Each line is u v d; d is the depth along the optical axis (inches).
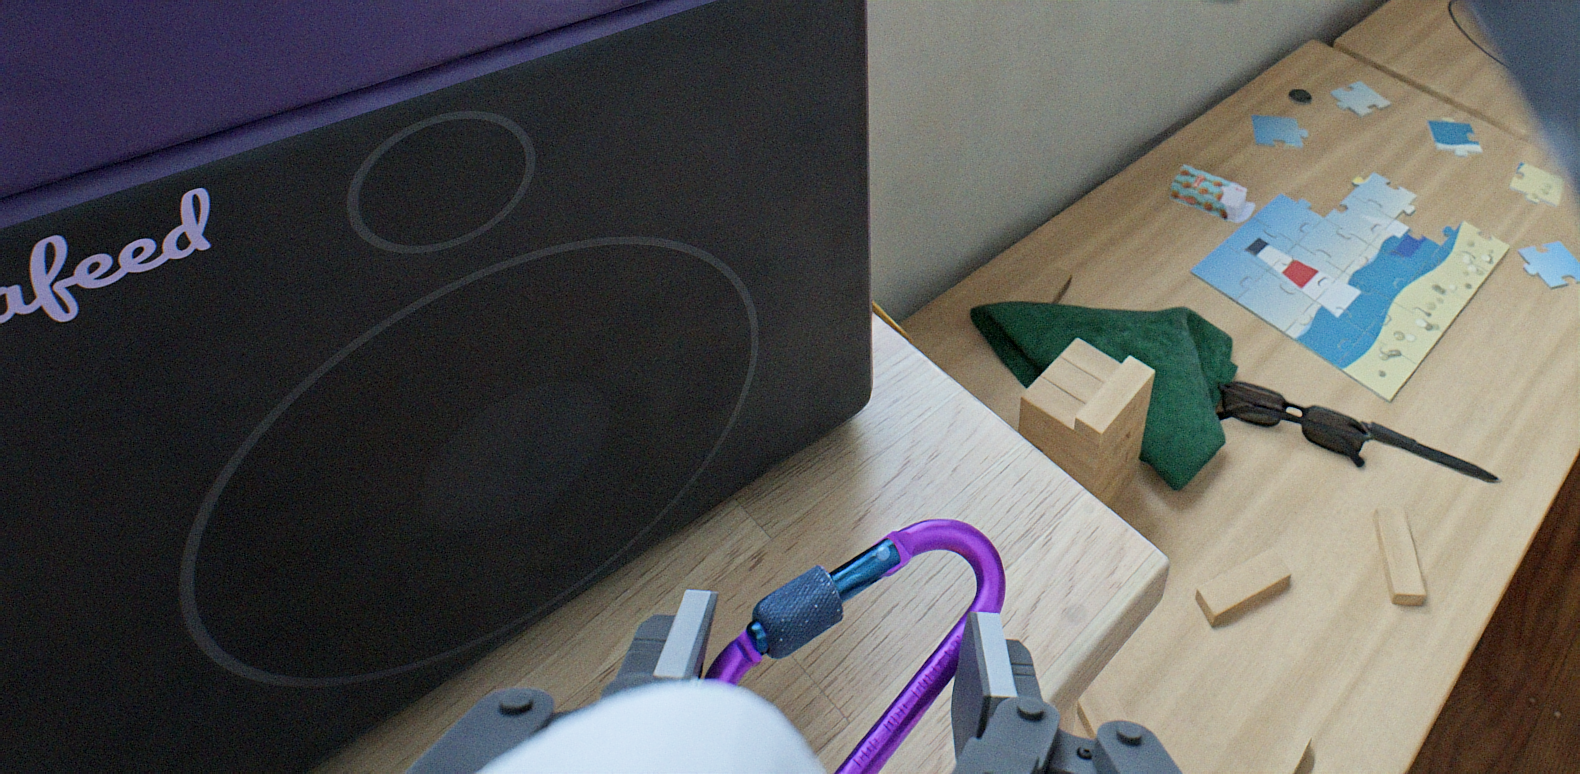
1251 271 45.21
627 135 13.72
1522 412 40.59
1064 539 19.05
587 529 16.17
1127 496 35.64
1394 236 48.16
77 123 9.47
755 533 18.47
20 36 8.93
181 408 11.13
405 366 12.80
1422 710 30.82
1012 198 46.15
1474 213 50.44
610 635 16.77
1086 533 19.19
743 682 16.42
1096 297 43.14
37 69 9.10
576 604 17.11
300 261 11.38
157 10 9.54
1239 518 35.42
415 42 11.29
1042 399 32.95
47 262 9.74
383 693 14.65
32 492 10.43
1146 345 38.56
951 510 19.27
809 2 15.00
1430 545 35.37
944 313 41.50
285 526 12.54
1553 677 50.16
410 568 14.10
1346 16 69.21
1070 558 18.75
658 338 15.58
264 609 12.80
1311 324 43.02
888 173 38.78
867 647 17.07
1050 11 42.69
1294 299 44.10
